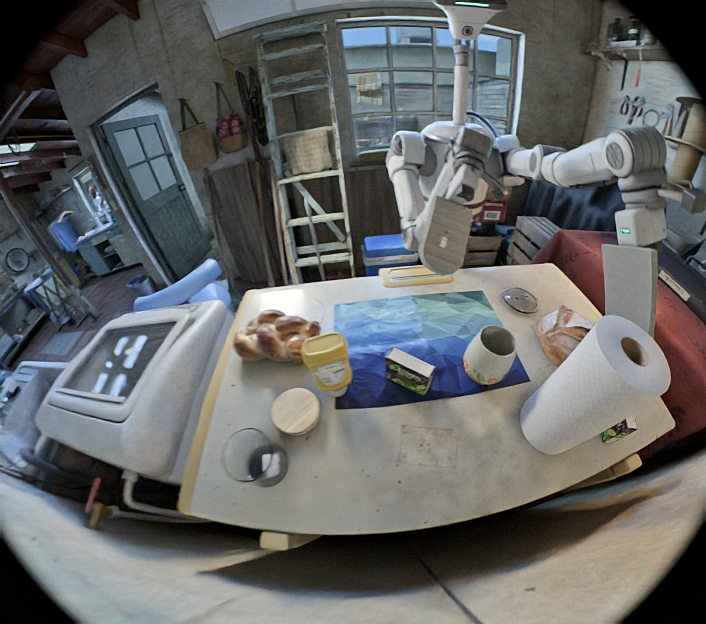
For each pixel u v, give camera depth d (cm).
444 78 378.6
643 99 63.1
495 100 234.7
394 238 184.2
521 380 40.7
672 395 30.4
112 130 134.8
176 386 46.8
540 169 44.9
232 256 218.6
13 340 190.2
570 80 100.1
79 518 26.4
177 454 42.1
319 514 29.6
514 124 139.9
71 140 164.6
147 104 177.8
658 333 36.6
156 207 212.7
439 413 39.4
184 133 130.6
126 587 12.2
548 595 11.6
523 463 29.9
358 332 55.4
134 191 178.8
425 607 17.5
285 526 28.3
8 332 199.4
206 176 162.8
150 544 31.5
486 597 16.3
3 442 35.3
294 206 186.6
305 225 206.7
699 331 30.5
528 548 28.8
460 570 28.6
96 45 66.6
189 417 49.3
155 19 70.0
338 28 101.9
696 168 43.6
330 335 36.7
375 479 32.9
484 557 32.4
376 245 178.7
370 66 369.6
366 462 35.1
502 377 37.8
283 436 39.6
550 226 119.6
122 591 11.1
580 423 21.9
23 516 12.5
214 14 77.4
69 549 13.1
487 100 251.9
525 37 86.3
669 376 13.7
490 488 28.6
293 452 37.3
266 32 87.3
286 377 48.8
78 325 232.2
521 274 64.3
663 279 46.4
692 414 23.8
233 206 182.4
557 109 120.4
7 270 198.1
